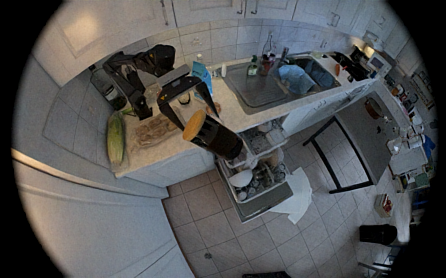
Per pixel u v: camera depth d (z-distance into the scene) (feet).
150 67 1.140
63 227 0.626
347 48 4.267
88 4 0.489
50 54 0.561
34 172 0.501
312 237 3.798
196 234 4.002
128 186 2.335
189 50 2.673
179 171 3.383
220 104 2.694
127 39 1.148
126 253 1.403
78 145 1.278
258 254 3.661
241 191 3.846
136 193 2.655
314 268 3.128
